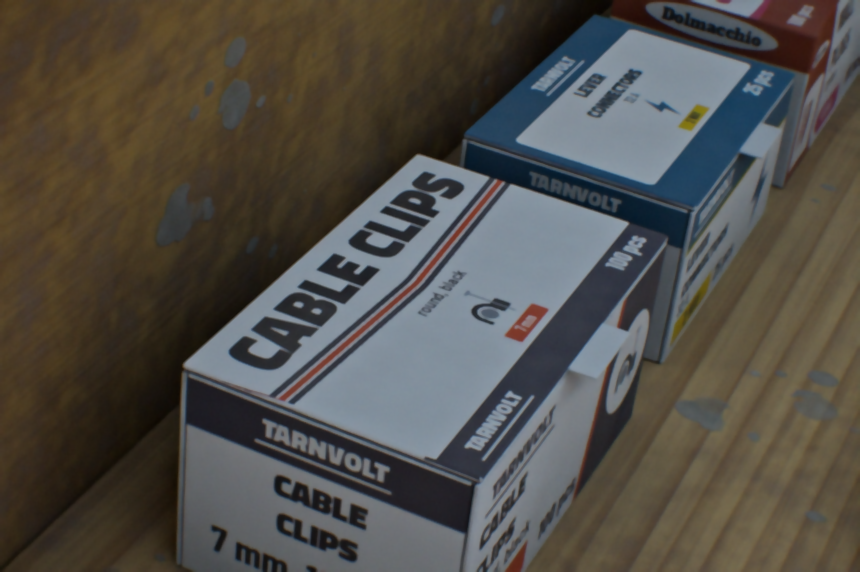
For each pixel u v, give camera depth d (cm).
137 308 43.5
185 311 46.0
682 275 49.6
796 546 44.7
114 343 43.0
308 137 49.6
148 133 41.2
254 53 44.9
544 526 43.2
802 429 49.1
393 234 44.3
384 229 44.4
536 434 39.5
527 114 51.9
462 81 59.7
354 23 50.0
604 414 45.4
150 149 41.6
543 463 41.0
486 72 61.6
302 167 49.9
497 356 40.2
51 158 37.7
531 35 64.8
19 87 35.7
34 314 39.1
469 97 60.8
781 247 57.5
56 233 38.9
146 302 43.9
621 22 58.3
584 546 44.0
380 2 51.2
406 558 38.4
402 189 46.2
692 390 50.1
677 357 51.5
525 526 41.4
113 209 40.9
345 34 49.7
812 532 45.3
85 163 39.1
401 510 37.8
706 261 52.3
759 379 50.9
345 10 49.2
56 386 41.0
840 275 56.4
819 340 53.0
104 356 42.7
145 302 43.8
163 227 43.4
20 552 41.6
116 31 38.5
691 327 52.9
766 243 57.6
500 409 38.6
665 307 50.1
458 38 58.0
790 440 48.6
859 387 51.1
